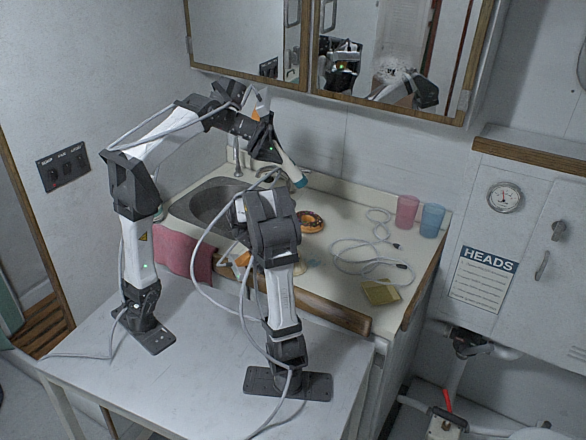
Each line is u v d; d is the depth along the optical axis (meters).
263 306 1.238
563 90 1.141
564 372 1.558
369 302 1.213
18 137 1.055
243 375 1.057
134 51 1.267
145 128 1.391
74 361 1.073
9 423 1.802
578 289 1.148
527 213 1.133
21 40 0.994
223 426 0.953
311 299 1.191
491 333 1.373
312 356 1.107
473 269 1.291
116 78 1.242
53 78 1.085
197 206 1.649
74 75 1.130
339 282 1.273
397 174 1.493
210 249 1.314
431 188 1.458
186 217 1.503
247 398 1.009
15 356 1.925
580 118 1.153
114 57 1.216
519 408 1.740
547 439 1.315
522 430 1.341
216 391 1.020
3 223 2.012
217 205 1.713
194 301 1.245
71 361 1.073
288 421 0.967
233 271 1.222
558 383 1.593
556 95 1.154
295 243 0.882
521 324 1.283
